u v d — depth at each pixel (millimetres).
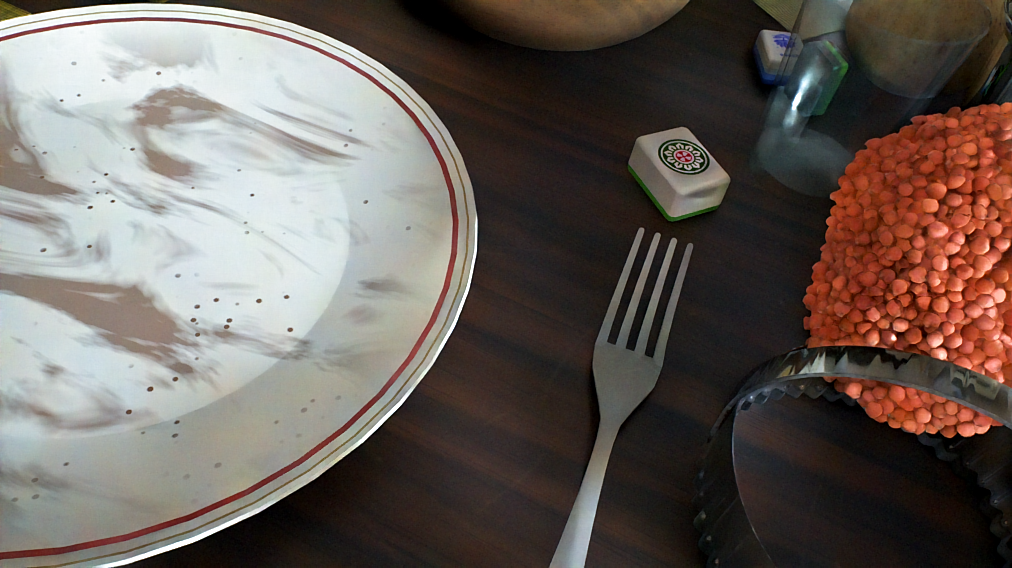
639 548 231
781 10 436
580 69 383
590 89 374
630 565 228
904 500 251
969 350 216
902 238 226
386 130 316
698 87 384
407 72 367
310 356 251
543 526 233
